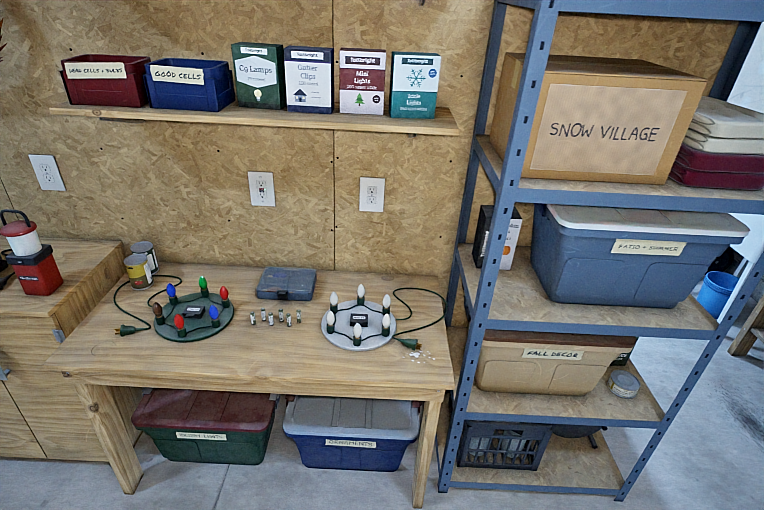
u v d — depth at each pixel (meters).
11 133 1.519
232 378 1.308
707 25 1.298
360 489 1.807
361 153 1.528
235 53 1.242
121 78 1.225
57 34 1.351
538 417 1.548
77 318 1.507
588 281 1.334
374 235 1.700
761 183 1.132
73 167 1.580
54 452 1.764
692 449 2.038
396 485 1.828
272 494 1.773
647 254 1.265
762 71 3.145
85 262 1.599
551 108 1.056
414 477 1.738
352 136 1.497
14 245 1.329
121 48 1.367
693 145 1.128
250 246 1.739
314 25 1.321
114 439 1.593
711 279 2.957
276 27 1.327
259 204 1.635
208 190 1.616
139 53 1.374
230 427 1.667
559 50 1.342
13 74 1.416
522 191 1.097
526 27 1.311
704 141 1.101
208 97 1.239
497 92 1.411
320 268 1.787
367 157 1.535
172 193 1.625
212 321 1.434
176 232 1.713
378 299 1.640
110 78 1.226
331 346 1.419
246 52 1.237
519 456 1.866
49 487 1.756
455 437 1.616
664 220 1.235
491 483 1.769
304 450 1.771
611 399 1.622
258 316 1.527
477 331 1.343
